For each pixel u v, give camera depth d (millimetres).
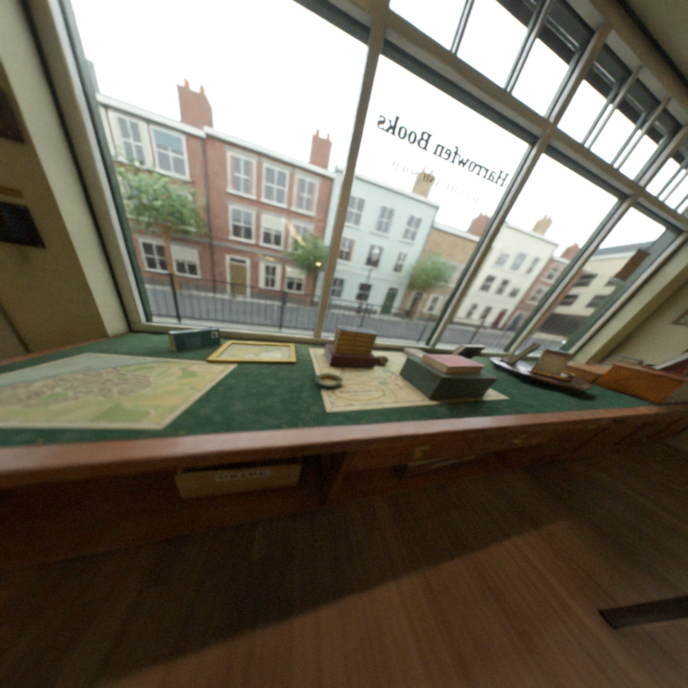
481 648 430
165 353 689
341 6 567
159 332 901
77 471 283
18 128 479
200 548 519
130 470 338
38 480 304
